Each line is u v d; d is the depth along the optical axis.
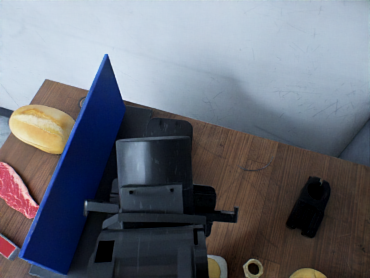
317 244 0.564
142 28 0.883
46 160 0.643
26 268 0.555
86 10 0.892
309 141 1.079
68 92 0.713
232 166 0.630
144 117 0.672
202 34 0.834
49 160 0.643
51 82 0.725
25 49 1.149
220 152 0.643
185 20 0.813
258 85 0.928
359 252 0.557
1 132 1.716
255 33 0.779
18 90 1.443
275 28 0.749
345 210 0.589
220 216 0.396
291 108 0.967
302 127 1.028
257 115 1.049
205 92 1.033
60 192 0.469
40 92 0.714
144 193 0.261
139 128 0.661
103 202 0.397
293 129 1.051
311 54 0.779
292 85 0.886
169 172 0.270
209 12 0.769
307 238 0.569
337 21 0.686
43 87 0.720
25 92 1.438
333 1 0.653
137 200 0.261
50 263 0.478
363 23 0.672
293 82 0.875
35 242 0.427
